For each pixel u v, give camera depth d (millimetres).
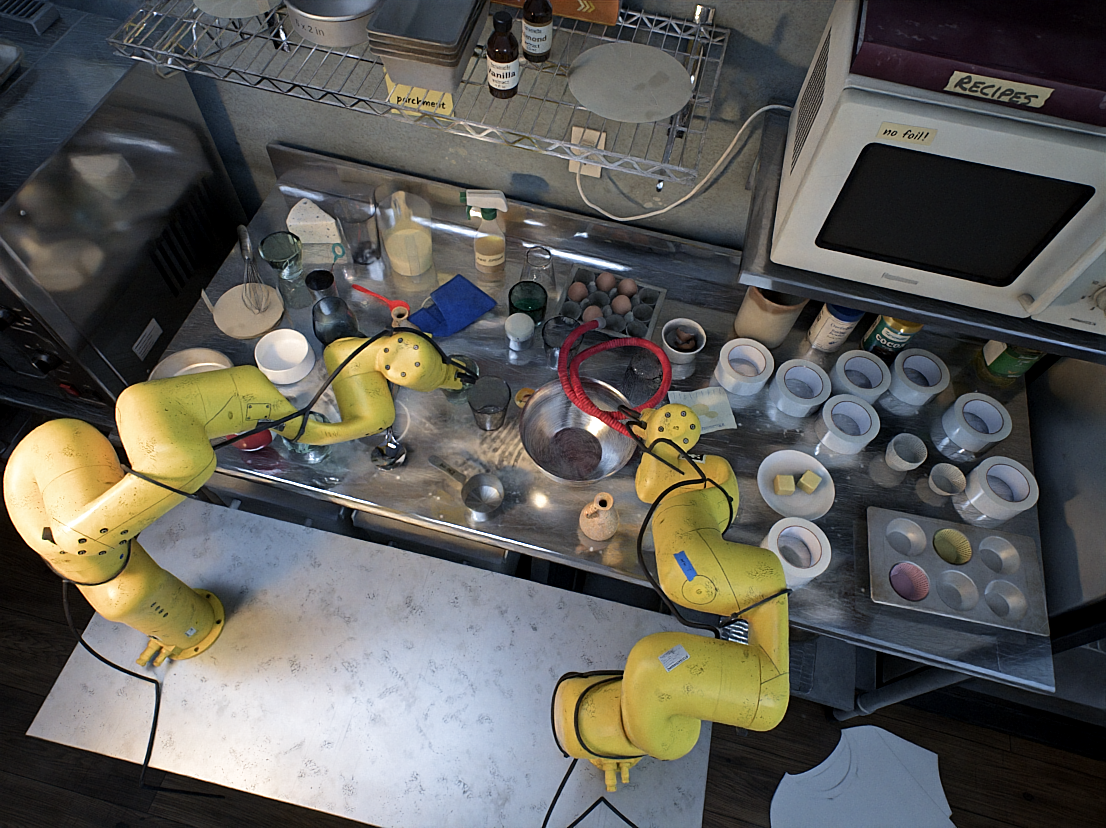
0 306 1286
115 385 1530
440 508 1365
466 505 1369
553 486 1401
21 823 1840
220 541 1418
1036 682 1265
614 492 1402
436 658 1329
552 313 1614
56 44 1390
